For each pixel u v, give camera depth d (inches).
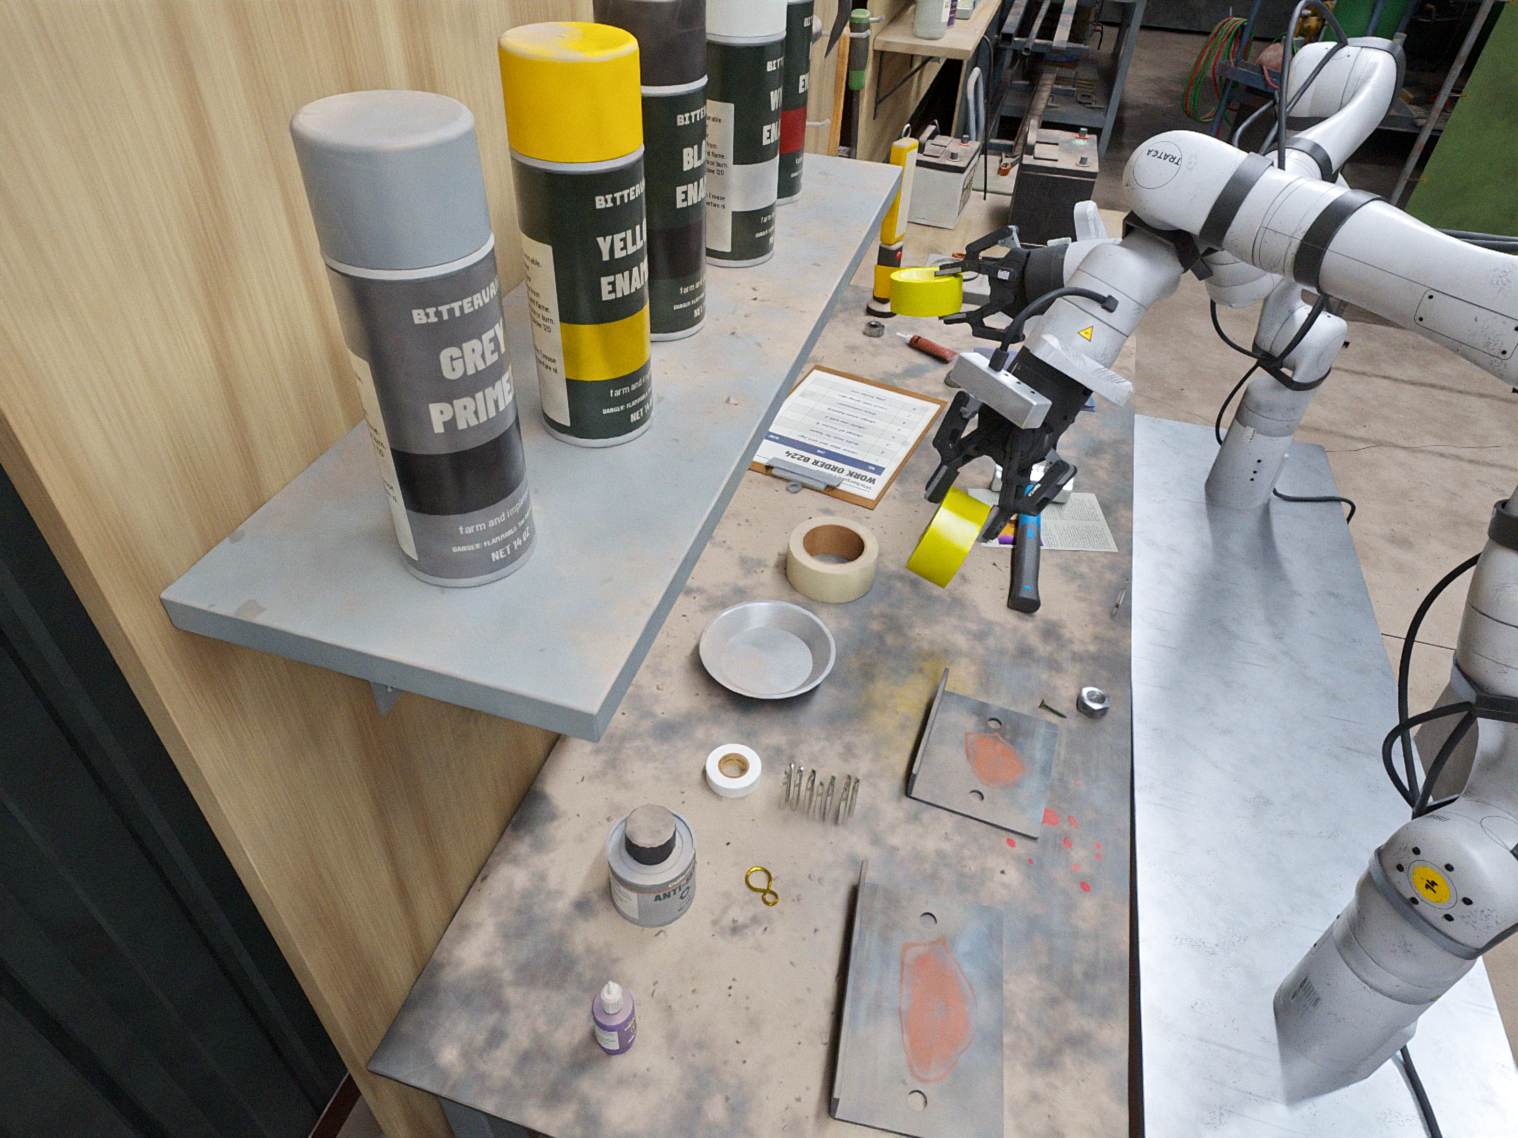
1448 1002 38.79
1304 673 52.16
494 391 16.17
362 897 27.25
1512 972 71.01
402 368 15.12
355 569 18.45
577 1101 29.01
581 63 16.70
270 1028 40.27
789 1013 31.22
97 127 14.73
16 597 24.92
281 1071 41.42
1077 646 44.35
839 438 56.24
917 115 166.54
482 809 33.76
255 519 19.45
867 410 58.67
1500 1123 35.49
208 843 33.75
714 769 37.56
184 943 33.74
